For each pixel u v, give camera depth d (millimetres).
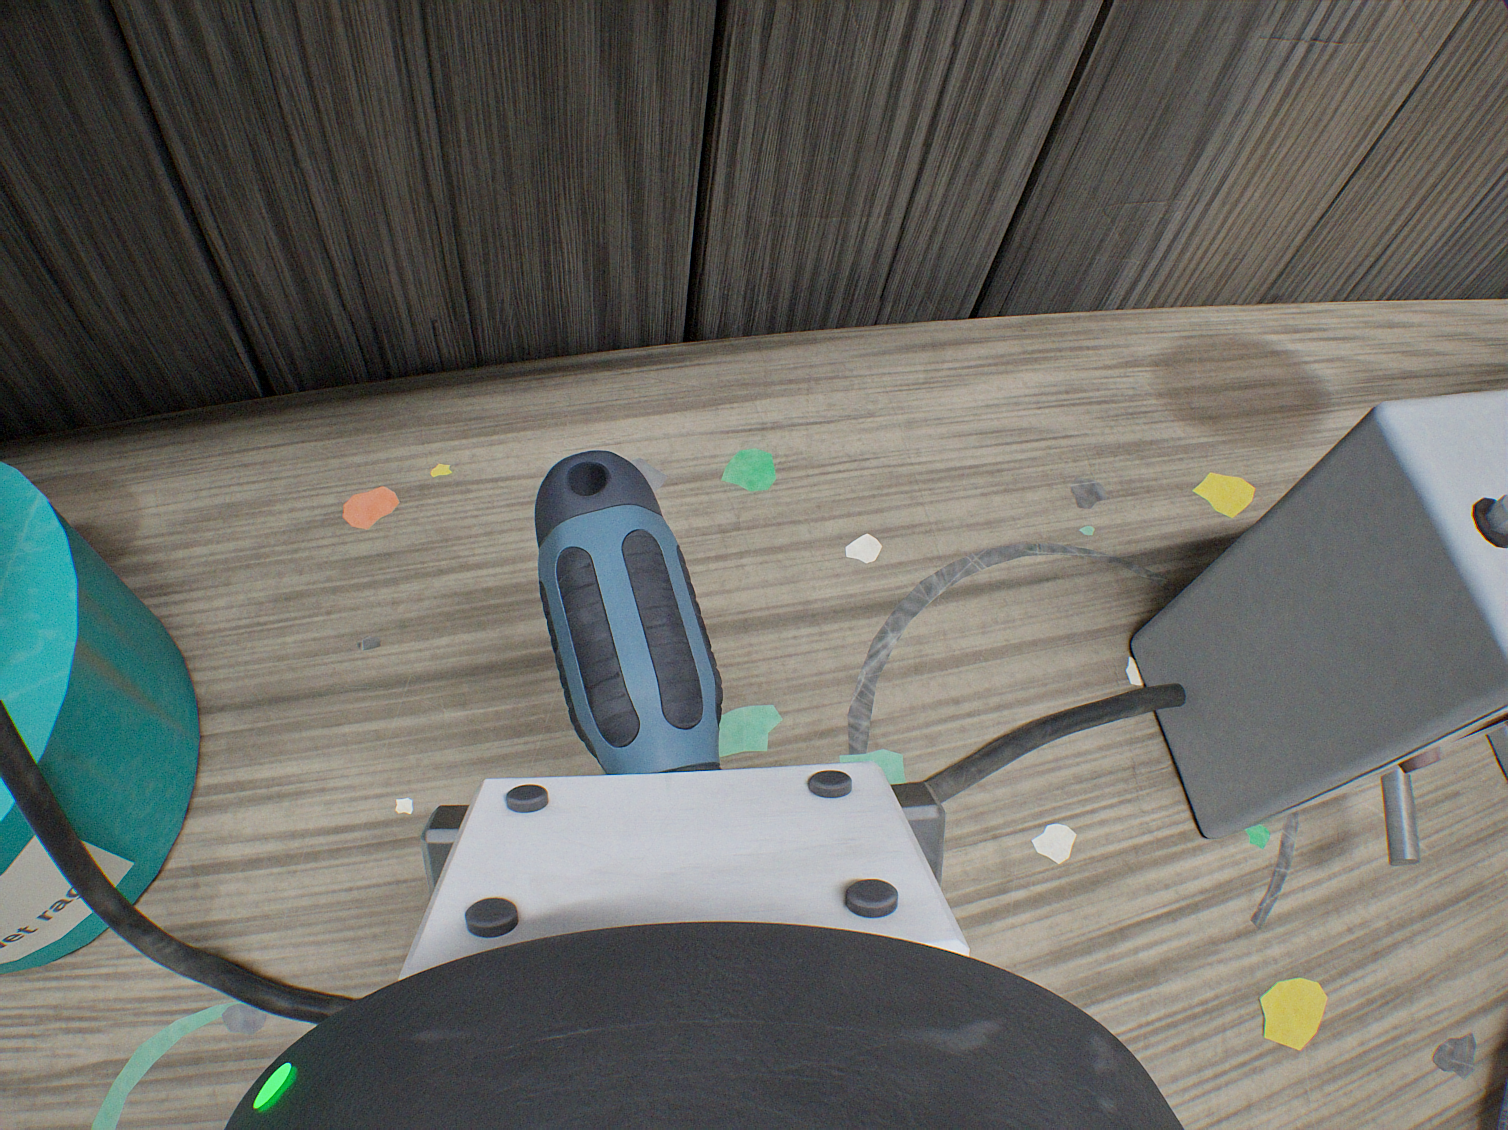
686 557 332
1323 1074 264
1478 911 297
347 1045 61
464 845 119
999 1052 59
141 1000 236
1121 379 402
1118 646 336
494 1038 57
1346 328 446
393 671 298
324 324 349
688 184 335
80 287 296
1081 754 313
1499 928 294
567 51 274
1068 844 296
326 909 259
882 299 420
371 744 286
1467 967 286
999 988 68
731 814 128
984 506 359
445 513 329
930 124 334
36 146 244
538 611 316
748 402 369
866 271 401
